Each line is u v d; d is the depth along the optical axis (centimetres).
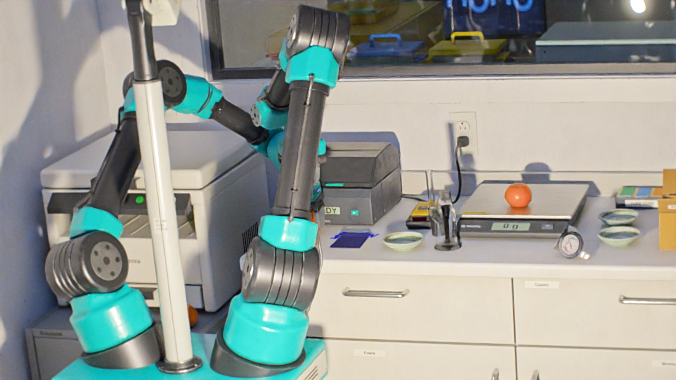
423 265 320.8
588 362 318.3
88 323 287.4
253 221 370.0
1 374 344.1
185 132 378.7
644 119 353.2
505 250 324.1
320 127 280.3
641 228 331.6
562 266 311.3
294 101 279.7
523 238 331.5
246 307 277.5
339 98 374.2
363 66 374.9
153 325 292.6
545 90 357.4
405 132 372.8
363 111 374.5
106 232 291.0
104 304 287.5
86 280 285.0
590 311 314.8
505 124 364.2
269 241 275.0
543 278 315.9
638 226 333.3
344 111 376.1
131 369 286.7
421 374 331.3
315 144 279.0
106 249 289.5
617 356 315.9
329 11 281.9
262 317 275.8
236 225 359.4
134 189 345.8
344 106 375.7
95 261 286.7
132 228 357.1
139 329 289.4
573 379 320.5
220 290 350.3
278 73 302.6
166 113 390.6
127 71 391.5
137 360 287.4
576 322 316.5
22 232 353.3
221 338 283.5
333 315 333.7
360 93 372.1
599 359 317.3
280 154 324.2
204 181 340.7
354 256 328.6
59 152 370.4
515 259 317.5
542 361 321.5
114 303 287.2
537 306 318.2
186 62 384.2
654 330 311.6
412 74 370.9
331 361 337.3
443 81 364.6
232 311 279.1
